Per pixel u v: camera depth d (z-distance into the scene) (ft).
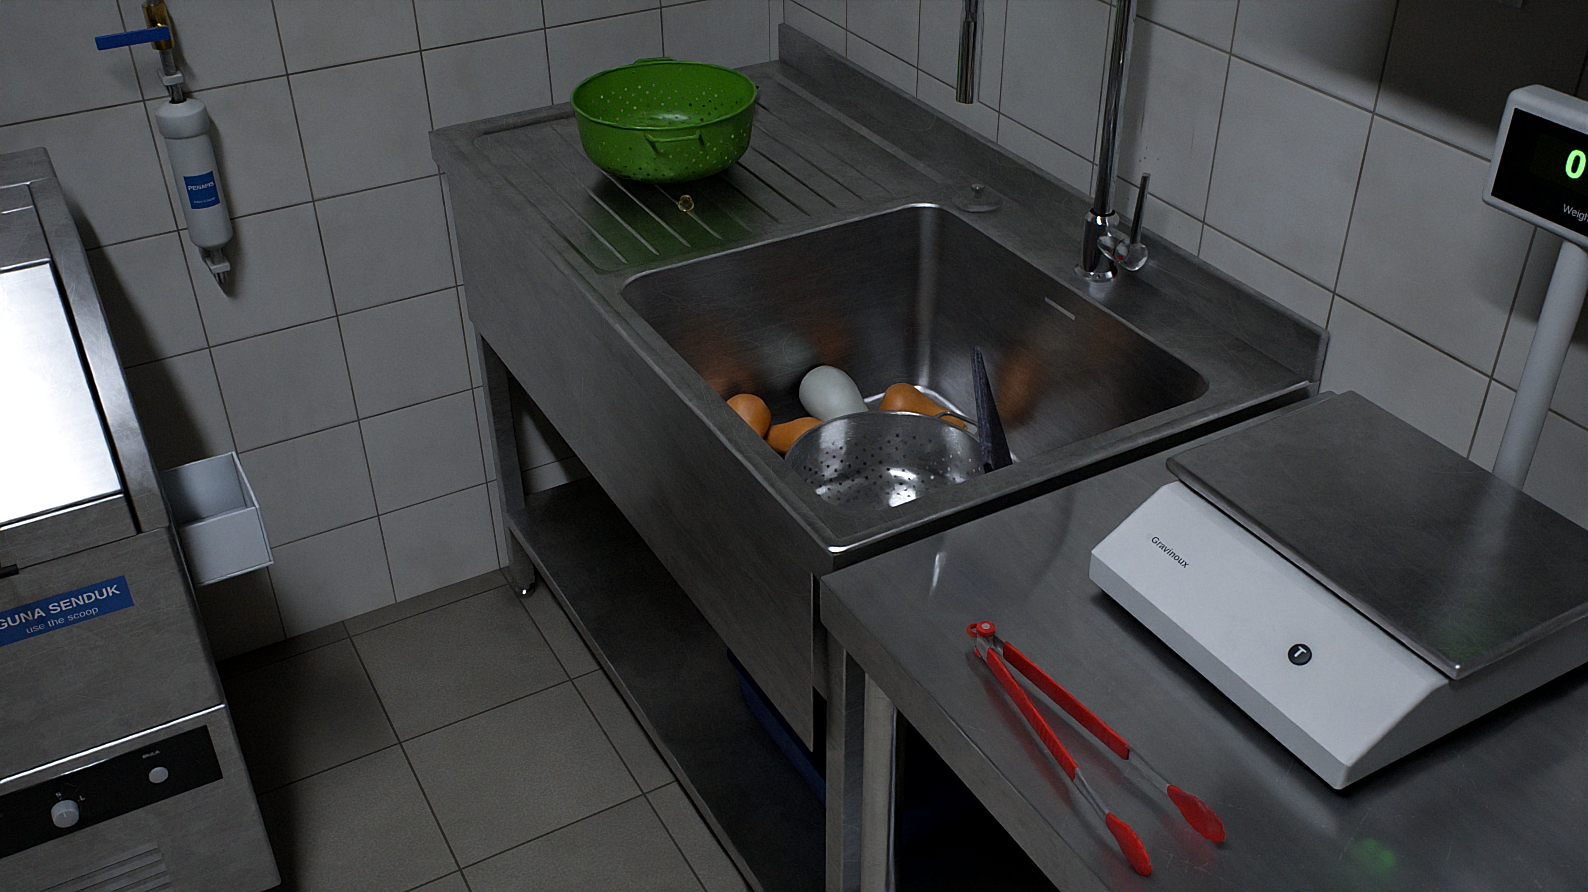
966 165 6.829
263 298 7.574
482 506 8.886
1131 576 4.176
